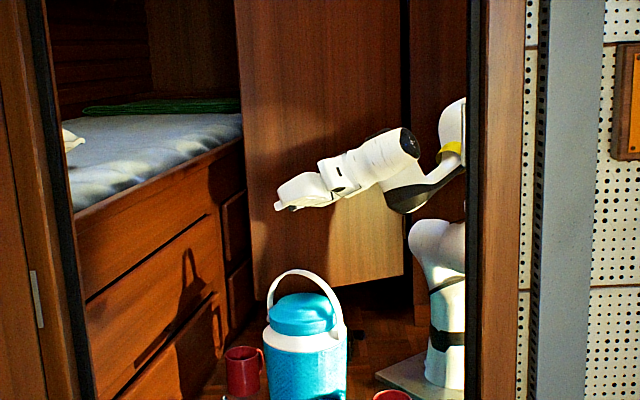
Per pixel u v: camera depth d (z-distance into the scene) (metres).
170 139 1.680
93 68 2.533
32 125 0.774
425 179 1.400
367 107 1.800
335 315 1.433
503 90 0.766
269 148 1.725
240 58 1.651
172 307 1.433
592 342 0.858
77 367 0.875
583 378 0.823
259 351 1.670
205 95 3.066
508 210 0.799
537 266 0.831
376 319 2.009
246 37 1.646
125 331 1.223
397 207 1.391
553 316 0.803
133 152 1.467
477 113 0.801
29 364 0.740
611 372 0.868
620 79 0.761
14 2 0.742
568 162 0.760
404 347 1.817
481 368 0.850
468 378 0.883
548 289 0.795
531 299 0.836
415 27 1.762
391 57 1.795
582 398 0.829
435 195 1.869
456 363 1.552
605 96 0.784
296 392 1.411
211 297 1.698
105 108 2.362
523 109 0.774
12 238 0.711
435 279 1.550
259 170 1.728
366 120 1.807
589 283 0.794
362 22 1.746
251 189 1.730
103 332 1.144
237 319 1.880
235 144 1.898
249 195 1.732
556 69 0.735
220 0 2.969
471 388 0.886
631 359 0.864
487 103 0.770
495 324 0.833
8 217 0.704
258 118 1.699
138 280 1.274
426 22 1.760
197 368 1.577
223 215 1.797
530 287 0.838
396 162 1.295
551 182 0.765
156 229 1.400
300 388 1.407
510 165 0.786
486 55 0.759
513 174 0.789
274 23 1.664
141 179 1.417
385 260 1.917
